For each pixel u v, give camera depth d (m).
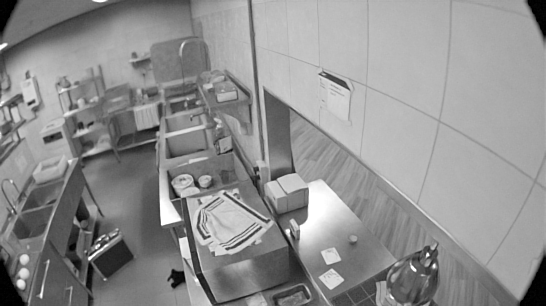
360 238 1.140
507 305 0.238
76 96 3.629
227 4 1.480
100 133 4.110
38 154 3.634
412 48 0.379
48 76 3.212
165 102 3.658
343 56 0.577
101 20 3.283
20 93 3.013
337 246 1.116
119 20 3.428
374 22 0.445
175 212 1.593
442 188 0.383
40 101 3.254
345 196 2.888
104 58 3.599
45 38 2.896
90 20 3.189
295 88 0.875
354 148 0.632
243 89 1.504
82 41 3.283
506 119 0.239
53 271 1.222
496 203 0.272
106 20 3.324
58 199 1.682
